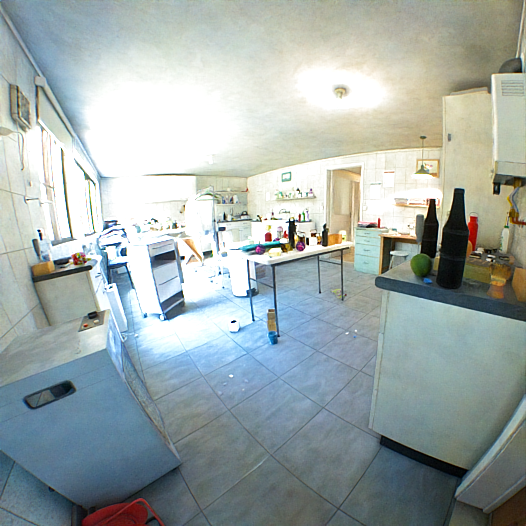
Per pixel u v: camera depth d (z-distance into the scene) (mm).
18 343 244
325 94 1631
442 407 630
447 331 572
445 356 591
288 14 657
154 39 558
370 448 859
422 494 611
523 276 485
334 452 831
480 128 1188
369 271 3826
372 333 1944
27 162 404
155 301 1716
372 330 1996
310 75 1301
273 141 2944
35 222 499
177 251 2078
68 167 995
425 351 626
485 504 486
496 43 718
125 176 3097
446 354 587
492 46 752
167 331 1622
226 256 2852
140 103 1081
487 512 473
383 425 813
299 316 2203
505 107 758
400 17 687
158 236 3856
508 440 422
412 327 634
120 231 2436
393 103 1773
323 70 1242
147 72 779
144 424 461
